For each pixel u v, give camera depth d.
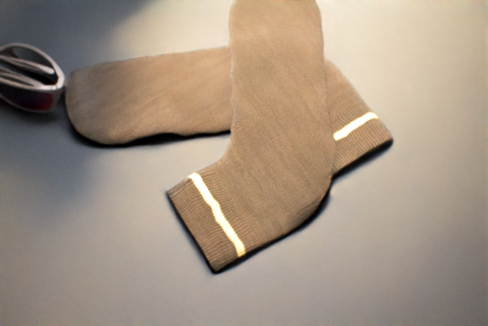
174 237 0.973
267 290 0.951
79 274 0.959
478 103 1.027
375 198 0.987
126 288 0.954
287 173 0.985
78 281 0.957
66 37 1.063
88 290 0.953
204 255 0.966
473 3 1.074
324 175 0.978
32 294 0.952
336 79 1.030
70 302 0.949
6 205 0.988
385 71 1.043
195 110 1.015
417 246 0.967
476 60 1.047
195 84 1.026
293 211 0.972
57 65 1.003
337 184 0.993
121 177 0.999
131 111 1.017
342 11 1.072
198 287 0.953
